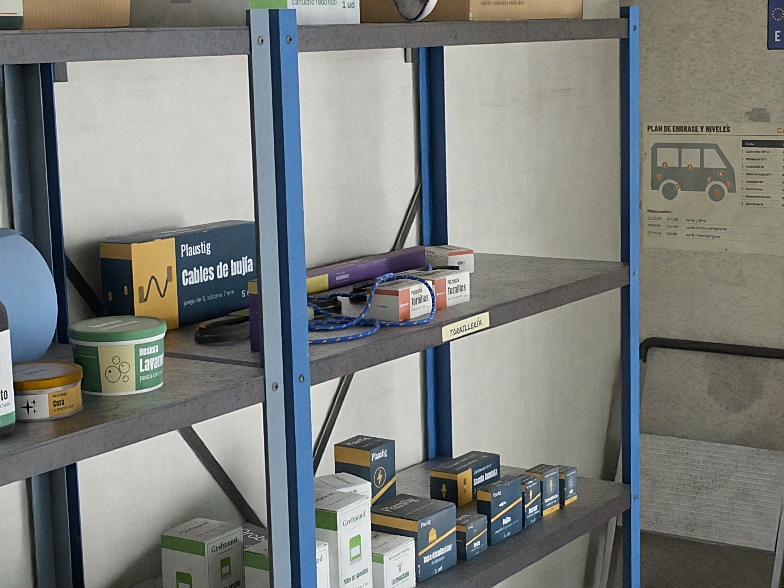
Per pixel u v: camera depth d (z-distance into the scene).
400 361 3.052
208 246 2.381
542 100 3.433
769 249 3.571
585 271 2.767
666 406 3.778
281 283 2.030
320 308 2.368
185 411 1.881
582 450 3.702
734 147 3.582
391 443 2.628
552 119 3.475
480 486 2.870
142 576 2.499
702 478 3.612
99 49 1.725
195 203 2.539
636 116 2.801
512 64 3.318
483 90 3.231
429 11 2.375
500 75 3.282
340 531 2.253
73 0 1.909
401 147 3.004
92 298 2.358
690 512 3.604
